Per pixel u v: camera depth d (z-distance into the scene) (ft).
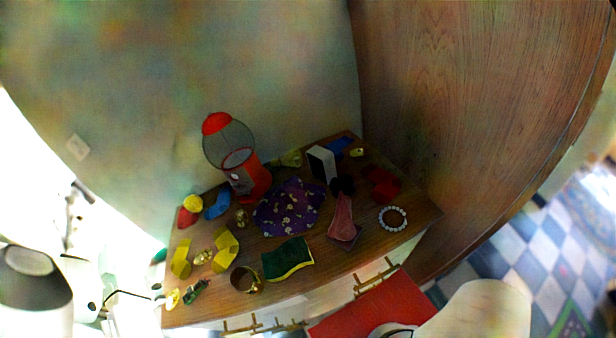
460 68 0.657
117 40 0.736
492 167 0.732
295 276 1.128
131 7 0.613
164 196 1.981
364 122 2.111
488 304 0.296
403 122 1.429
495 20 0.307
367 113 1.942
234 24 1.084
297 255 1.146
